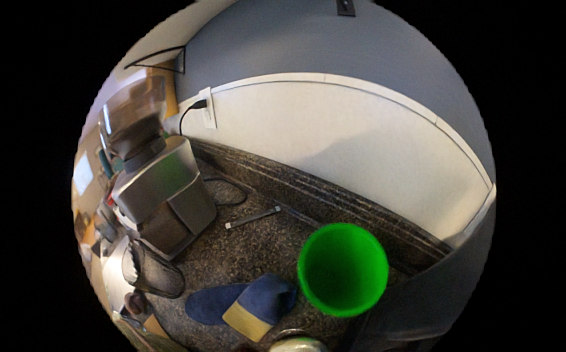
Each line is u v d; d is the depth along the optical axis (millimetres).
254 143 244
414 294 50
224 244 205
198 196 176
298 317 127
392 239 157
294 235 224
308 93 134
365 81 85
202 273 162
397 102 78
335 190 187
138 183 84
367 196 172
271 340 100
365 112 111
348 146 150
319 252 138
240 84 167
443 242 97
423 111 61
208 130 313
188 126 381
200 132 348
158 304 94
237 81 165
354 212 183
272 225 239
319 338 100
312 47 85
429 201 105
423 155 89
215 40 107
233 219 245
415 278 63
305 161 204
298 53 98
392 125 99
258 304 113
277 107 170
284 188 240
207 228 213
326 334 103
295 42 86
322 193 201
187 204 161
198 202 178
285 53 104
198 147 373
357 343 64
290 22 60
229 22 66
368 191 167
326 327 112
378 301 96
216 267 174
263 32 83
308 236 223
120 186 65
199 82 210
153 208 112
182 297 123
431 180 93
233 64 145
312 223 240
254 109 193
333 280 159
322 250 138
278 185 245
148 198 102
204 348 67
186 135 433
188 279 149
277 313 111
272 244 211
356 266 123
